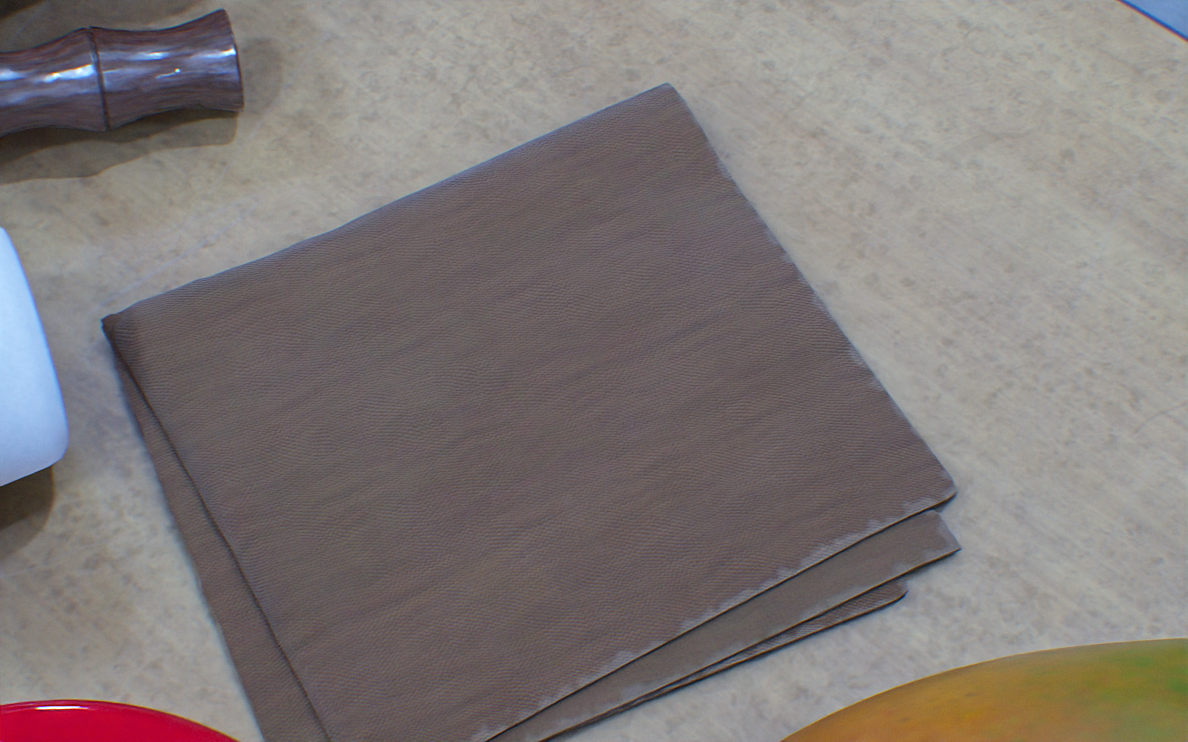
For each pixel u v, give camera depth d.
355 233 0.460
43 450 0.415
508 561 0.423
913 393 0.446
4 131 0.465
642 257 0.458
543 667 0.411
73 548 0.431
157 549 0.430
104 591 0.426
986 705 0.318
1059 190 0.471
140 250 0.466
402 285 0.455
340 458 0.434
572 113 0.484
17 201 0.473
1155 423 0.442
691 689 0.414
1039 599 0.422
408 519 0.428
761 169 0.475
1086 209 0.469
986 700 0.320
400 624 0.416
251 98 0.487
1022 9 0.497
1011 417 0.443
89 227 0.470
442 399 0.441
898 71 0.488
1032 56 0.490
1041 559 0.427
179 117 0.484
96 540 0.431
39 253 0.466
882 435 0.437
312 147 0.480
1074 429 0.441
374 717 0.405
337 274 0.455
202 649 0.419
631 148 0.468
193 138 0.481
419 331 0.449
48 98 0.463
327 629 0.414
